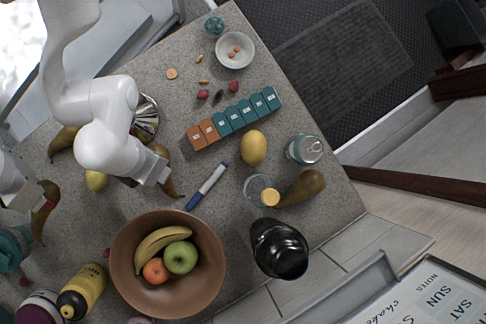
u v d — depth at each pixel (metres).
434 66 1.852
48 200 0.673
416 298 0.497
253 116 0.853
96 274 0.812
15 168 0.582
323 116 1.812
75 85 0.568
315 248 0.908
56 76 0.551
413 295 0.509
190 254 0.815
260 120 0.884
